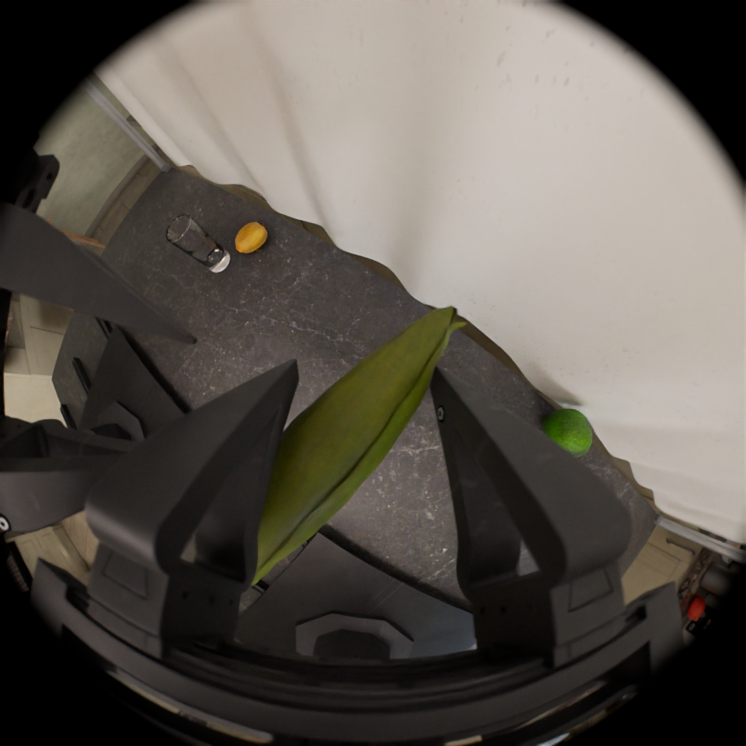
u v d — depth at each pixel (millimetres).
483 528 66
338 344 393
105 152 966
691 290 80
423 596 336
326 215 318
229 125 201
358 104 130
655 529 512
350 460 84
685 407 137
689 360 103
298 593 343
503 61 53
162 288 415
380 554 369
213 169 375
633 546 341
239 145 241
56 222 938
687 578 252
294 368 94
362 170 208
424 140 132
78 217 1140
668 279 93
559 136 79
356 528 374
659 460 235
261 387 73
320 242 405
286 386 88
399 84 100
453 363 385
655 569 405
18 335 534
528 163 107
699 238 56
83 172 901
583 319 194
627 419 258
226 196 423
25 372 556
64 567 895
